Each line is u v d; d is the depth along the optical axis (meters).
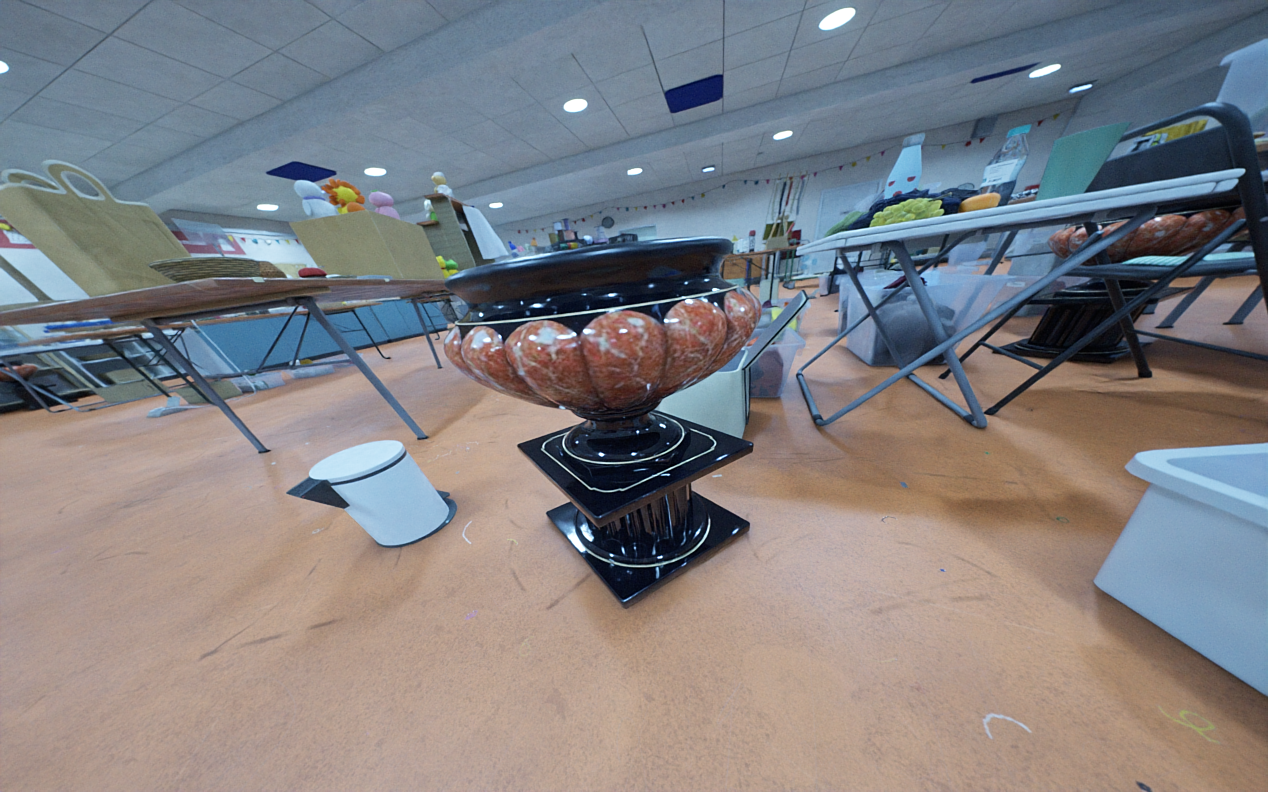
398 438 1.382
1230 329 1.339
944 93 4.538
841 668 0.421
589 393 0.335
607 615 0.528
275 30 2.192
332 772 0.388
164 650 0.571
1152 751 0.323
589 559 0.607
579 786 0.351
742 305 0.321
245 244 5.658
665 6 2.162
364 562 0.712
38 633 0.643
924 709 0.374
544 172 5.143
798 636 0.463
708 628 0.489
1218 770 0.308
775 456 0.894
